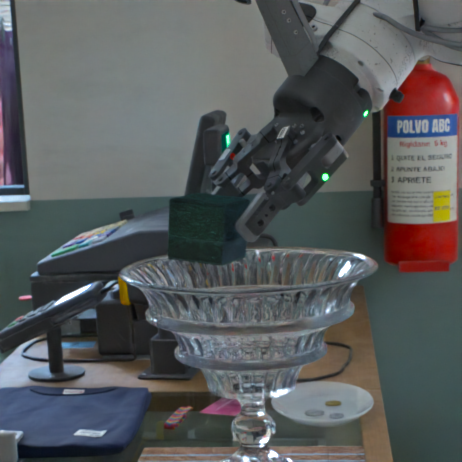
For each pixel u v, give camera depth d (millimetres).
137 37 2434
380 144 2339
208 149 1991
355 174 2462
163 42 2432
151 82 2454
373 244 2494
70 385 1778
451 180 2303
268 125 997
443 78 2273
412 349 2541
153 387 1748
